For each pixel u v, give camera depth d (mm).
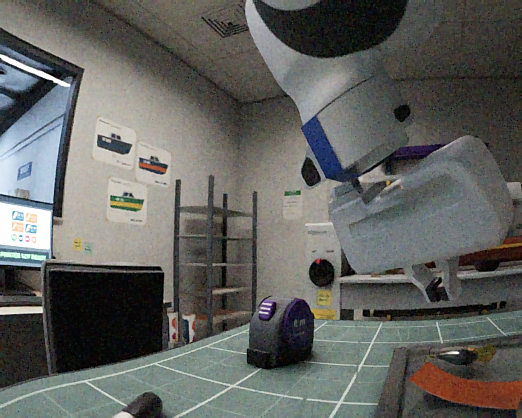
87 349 750
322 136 264
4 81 6457
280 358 339
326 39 158
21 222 1373
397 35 181
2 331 1273
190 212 3111
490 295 1347
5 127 8196
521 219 2570
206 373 309
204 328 3188
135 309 901
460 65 2762
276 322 344
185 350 385
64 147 1859
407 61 2900
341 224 342
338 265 1709
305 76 257
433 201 233
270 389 274
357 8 137
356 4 135
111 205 2233
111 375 262
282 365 343
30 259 1414
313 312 1734
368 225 311
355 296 1661
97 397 206
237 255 3875
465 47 2430
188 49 2838
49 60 1657
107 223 2192
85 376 242
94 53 2022
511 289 1293
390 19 144
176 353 368
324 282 1690
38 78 6622
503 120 2734
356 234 333
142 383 259
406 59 2867
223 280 3531
